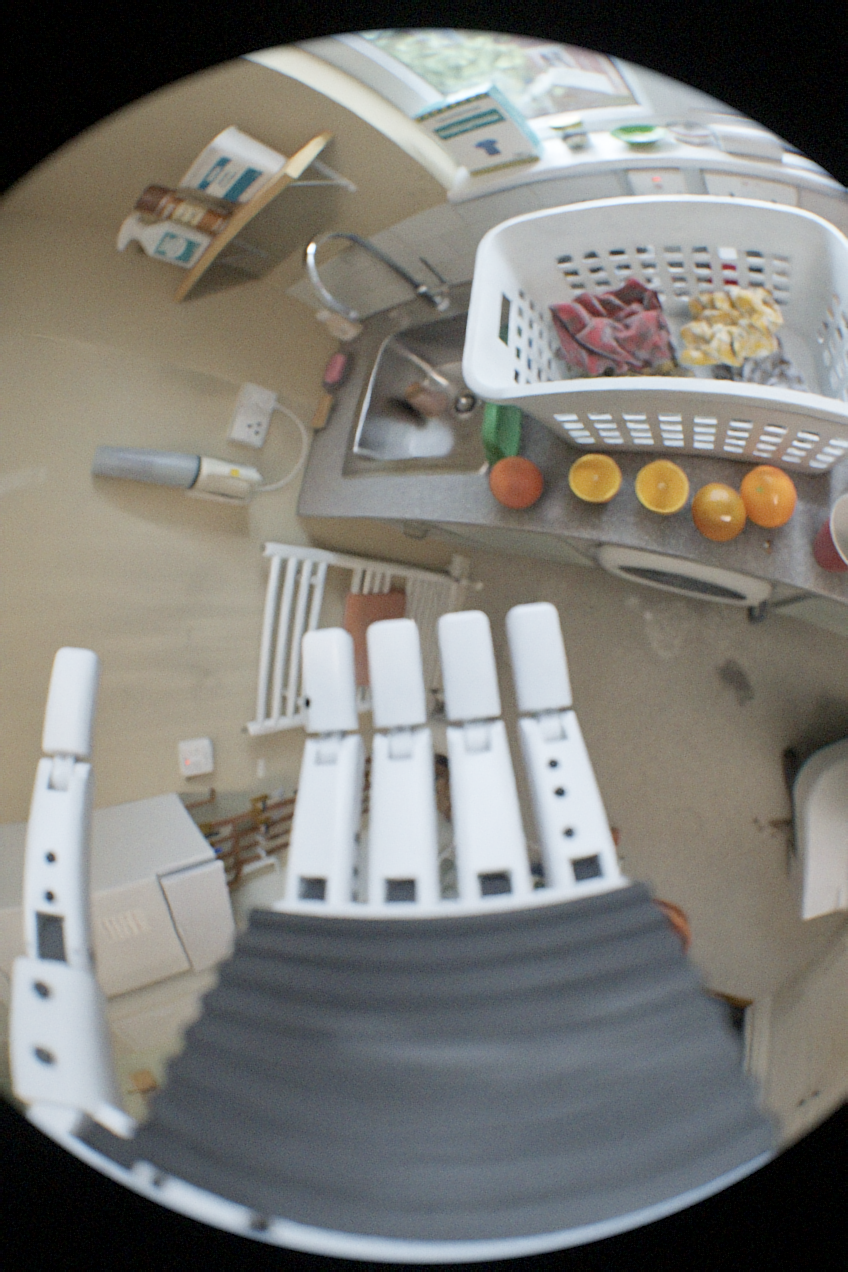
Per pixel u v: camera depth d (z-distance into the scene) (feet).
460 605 5.521
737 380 0.993
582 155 0.578
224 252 1.508
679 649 3.798
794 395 0.541
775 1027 1.601
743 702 3.317
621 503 1.576
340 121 0.475
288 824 3.949
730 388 0.663
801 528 1.052
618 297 1.061
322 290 1.409
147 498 2.067
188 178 0.519
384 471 2.444
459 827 0.261
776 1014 1.803
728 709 3.430
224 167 0.534
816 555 0.999
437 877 0.250
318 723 0.330
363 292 2.195
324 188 1.019
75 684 0.232
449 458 2.133
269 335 2.264
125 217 0.746
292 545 3.183
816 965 1.789
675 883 3.665
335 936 0.165
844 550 0.906
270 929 0.168
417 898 0.230
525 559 4.944
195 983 2.077
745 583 1.854
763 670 3.164
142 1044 1.448
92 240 0.739
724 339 0.825
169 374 1.823
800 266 0.423
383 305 2.377
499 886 0.231
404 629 0.341
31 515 1.413
